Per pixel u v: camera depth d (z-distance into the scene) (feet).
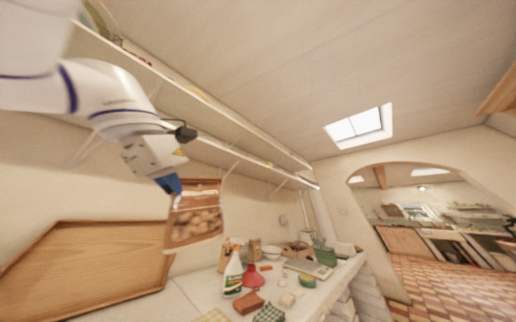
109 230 1.643
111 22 2.237
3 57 0.301
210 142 2.334
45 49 0.325
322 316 1.384
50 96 0.487
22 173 1.440
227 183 3.455
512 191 4.526
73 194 1.613
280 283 1.813
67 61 0.571
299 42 3.365
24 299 1.067
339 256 3.009
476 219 10.702
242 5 2.806
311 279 1.809
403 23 2.955
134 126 0.649
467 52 3.406
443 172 10.534
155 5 2.863
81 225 1.527
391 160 7.257
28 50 0.307
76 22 1.671
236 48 3.549
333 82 4.329
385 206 14.616
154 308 1.259
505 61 3.557
